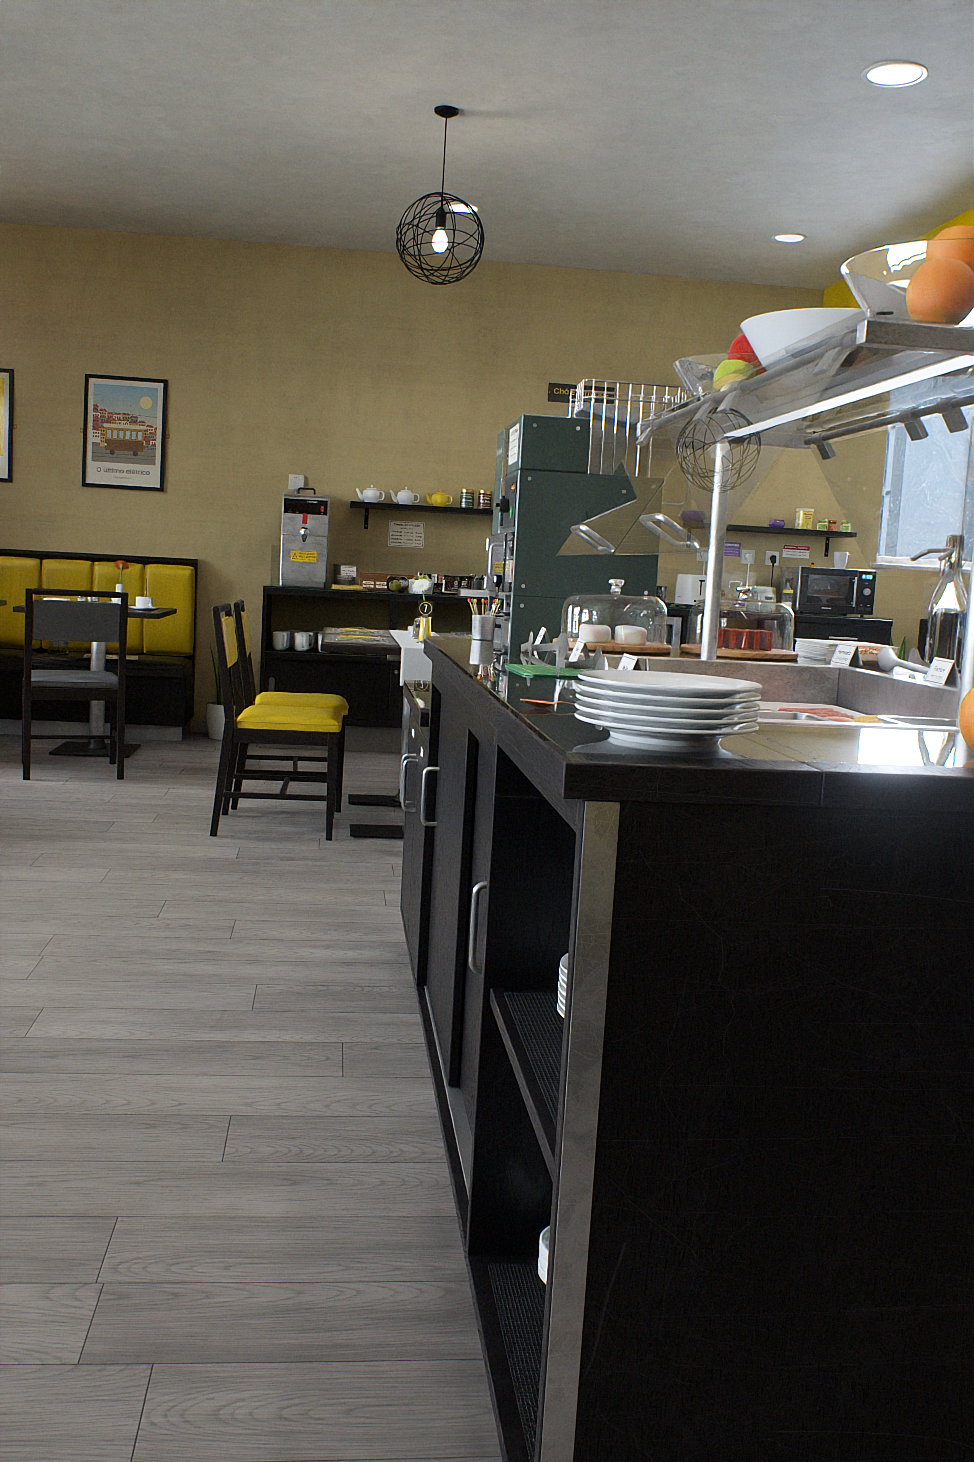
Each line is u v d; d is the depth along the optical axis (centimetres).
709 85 459.6
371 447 747.5
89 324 721.5
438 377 746.9
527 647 221.8
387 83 475.3
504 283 744.4
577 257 722.9
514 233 678.9
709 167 551.6
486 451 755.3
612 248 698.5
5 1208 200.4
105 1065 259.1
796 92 461.1
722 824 109.0
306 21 423.4
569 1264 112.2
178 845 459.3
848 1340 116.5
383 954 344.3
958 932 112.7
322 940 353.9
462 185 598.4
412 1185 216.1
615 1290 113.3
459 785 229.2
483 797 210.6
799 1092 112.9
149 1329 171.2
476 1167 170.8
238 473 740.9
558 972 168.7
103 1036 274.6
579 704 117.8
